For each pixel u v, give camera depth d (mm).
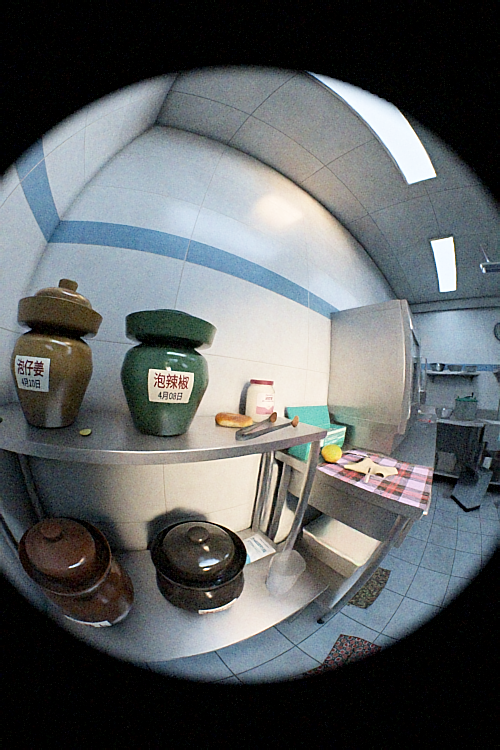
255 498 692
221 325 595
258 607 253
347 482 435
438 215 501
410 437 800
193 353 339
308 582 341
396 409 592
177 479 525
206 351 572
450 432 1407
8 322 207
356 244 1257
